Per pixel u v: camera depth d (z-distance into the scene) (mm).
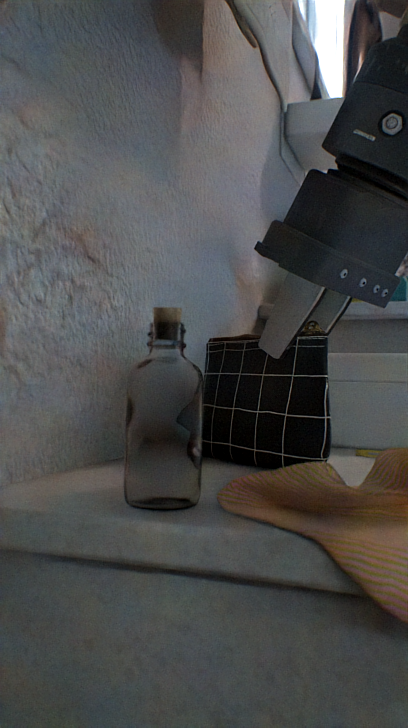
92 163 483
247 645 286
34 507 316
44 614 320
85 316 475
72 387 459
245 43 873
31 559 323
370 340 946
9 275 389
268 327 459
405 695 264
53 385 436
